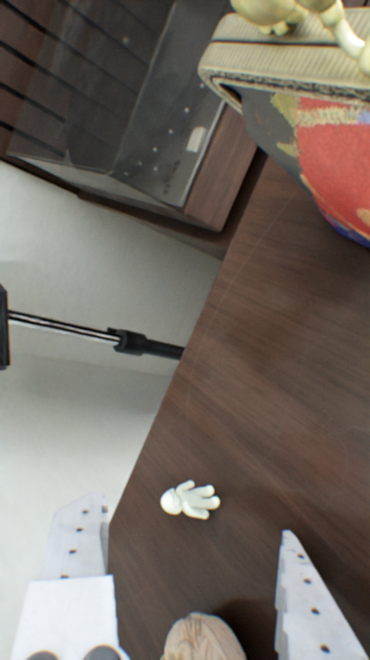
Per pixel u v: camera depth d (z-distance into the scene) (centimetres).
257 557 14.2
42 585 8.3
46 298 80.6
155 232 88.9
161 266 93.0
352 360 13.1
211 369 17.6
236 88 9.4
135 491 19.7
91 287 85.2
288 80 7.0
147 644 17.1
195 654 13.0
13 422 56.5
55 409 64.9
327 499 12.8
